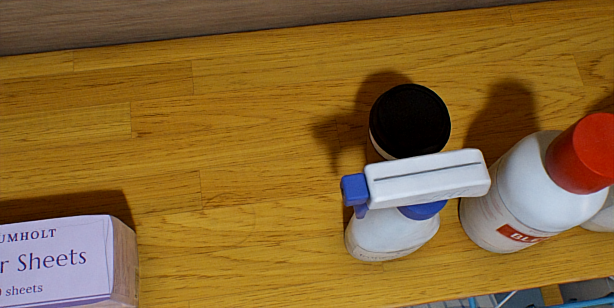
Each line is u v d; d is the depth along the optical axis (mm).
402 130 439
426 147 434
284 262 504
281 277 500
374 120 445
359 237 447
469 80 576
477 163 330
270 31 586
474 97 570
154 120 546
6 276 409
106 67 564
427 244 516
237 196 524
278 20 578
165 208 517
